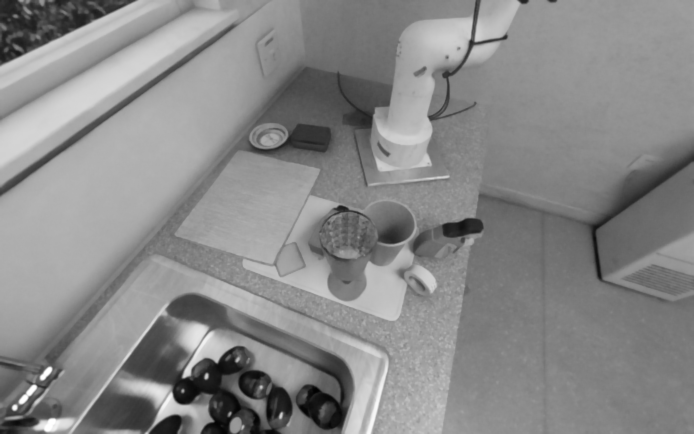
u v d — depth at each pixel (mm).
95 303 491
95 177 441
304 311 483
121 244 518
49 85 409
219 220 588
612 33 1005
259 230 572
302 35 880
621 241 1391
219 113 649
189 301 519
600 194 1500
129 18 486
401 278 516
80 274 465
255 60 710
